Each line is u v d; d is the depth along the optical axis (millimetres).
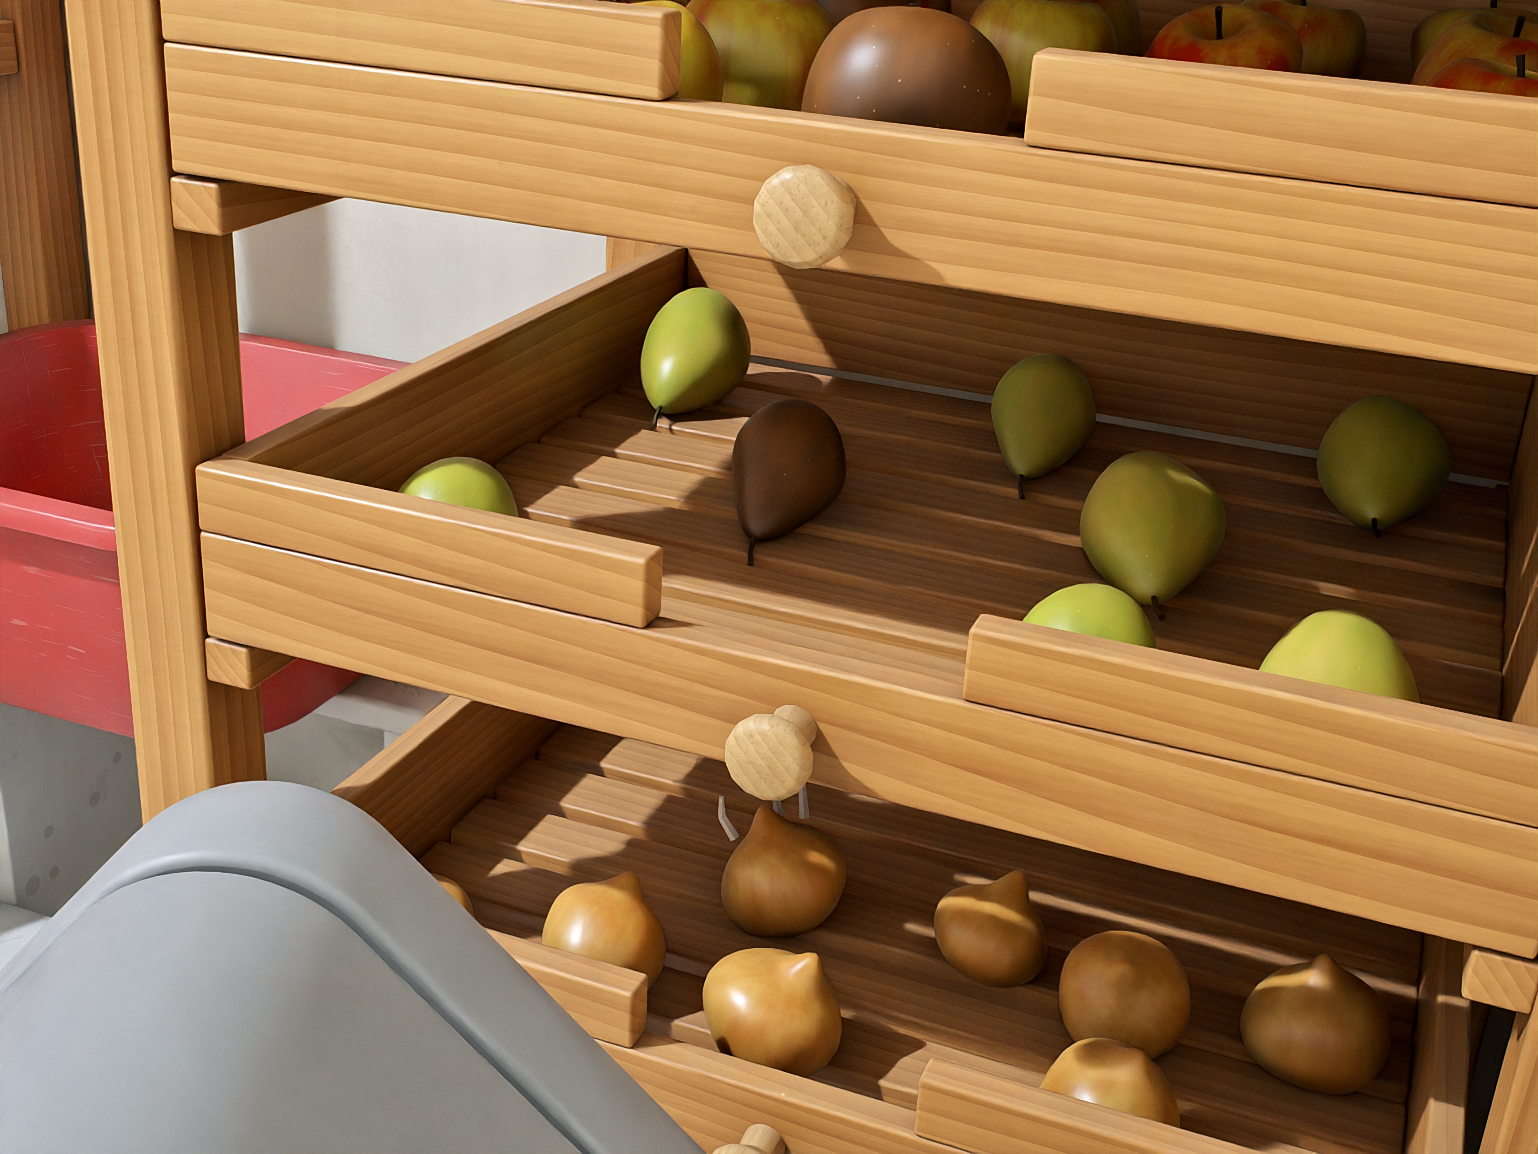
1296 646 641
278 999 269
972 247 565
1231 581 828
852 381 1077
